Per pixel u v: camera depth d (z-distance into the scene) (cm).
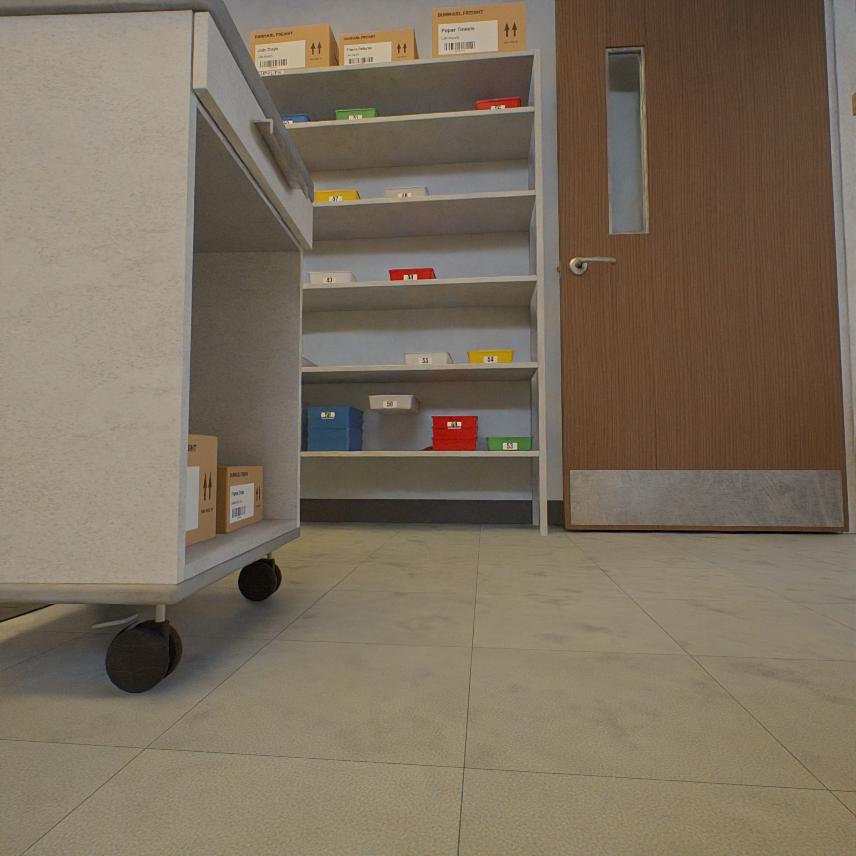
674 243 199.2
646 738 52.7
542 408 190.5
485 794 44.0
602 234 201.3
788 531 198.5
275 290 111.5
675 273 198.5
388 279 232.9
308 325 235.6
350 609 97.4
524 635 83.1
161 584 60.3
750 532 195.9
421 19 238.4
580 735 53.3
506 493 222.0
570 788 44.7
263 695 62.3
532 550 158.7
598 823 40.5
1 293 63.1
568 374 199.1
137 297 62.5
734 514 191.7
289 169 92.0
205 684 65.3
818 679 66.6
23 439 62.0
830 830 39.7
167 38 64.3
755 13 202.1
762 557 147.3
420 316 230.4
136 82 64.1
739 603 101.1
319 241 237.4
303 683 65.6
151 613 95.0
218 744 51.7
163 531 60.7
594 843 38.4
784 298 195.1
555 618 91.9
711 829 39.8
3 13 64.9
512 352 196.0
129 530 60.9
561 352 202.0
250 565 103.0
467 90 218.0
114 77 64.2
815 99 198.5
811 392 192.4
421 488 226.0
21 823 40.5
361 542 173.9
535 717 56.9
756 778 46.1
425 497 225.5
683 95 202.2
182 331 62.0
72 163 63.8
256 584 102.4
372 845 38.2
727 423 193.9
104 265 62.9
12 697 61.8
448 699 61.2
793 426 192.2
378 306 226.6
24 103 64.5
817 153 197.3
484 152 224.0
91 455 61.6
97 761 48.8
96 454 61.5
